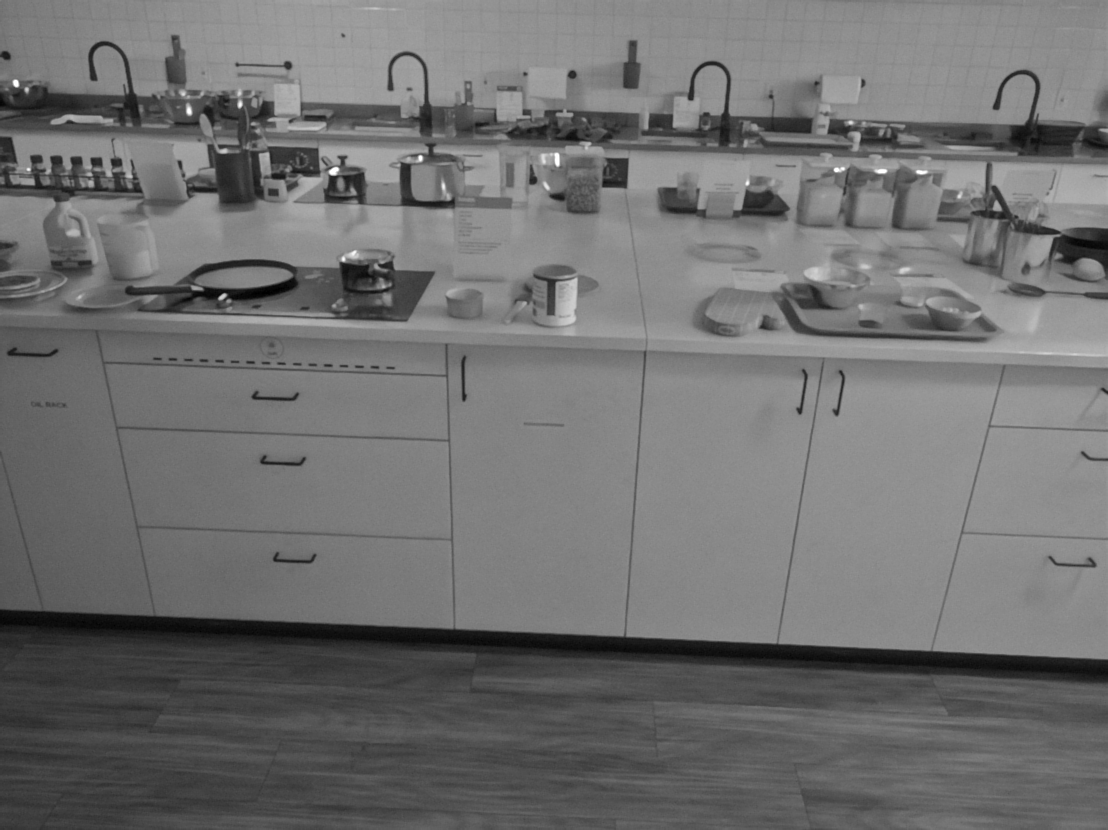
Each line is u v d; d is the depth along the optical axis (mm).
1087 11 5012
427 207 3084
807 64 5180
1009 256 2444
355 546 2271
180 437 2155
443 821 1948
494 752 2126
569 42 5177
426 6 5124
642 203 3234
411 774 2061
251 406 2113
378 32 5192
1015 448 2086
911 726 2239
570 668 2396
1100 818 2004
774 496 2164
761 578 2266
